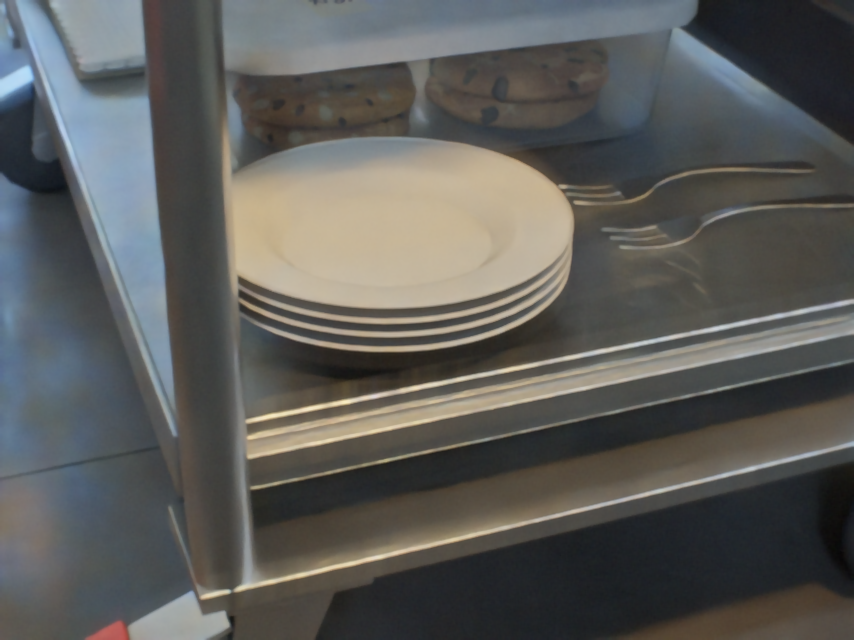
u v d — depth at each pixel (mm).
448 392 561
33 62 865
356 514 579
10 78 1088
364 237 624
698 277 649
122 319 618
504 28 698
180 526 570
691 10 744
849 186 734
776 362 610
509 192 641
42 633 712
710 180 735
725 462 613
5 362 922
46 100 815
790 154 766
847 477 835
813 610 737
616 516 594
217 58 433
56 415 873
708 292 637
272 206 630
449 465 608
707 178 737
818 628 726
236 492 518
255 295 565
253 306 568
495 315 568
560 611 735
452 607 736
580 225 689
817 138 784
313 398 561
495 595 744
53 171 1118
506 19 703
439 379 560
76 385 902
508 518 579
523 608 736
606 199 714
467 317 569
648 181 721
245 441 515
